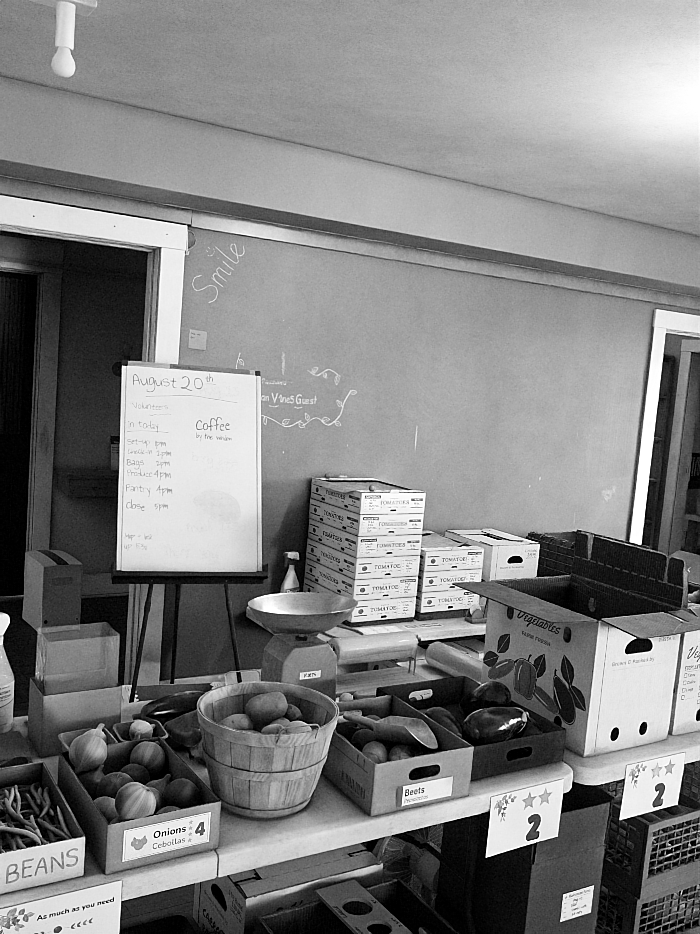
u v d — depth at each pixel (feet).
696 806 9.944
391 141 11.725
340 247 13.892
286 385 13.802
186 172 11.486
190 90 10.212
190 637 13.520
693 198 13.620
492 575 14.501
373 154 12.494
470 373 15.629
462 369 15.527
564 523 17.300
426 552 13.606
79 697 6.420
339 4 7.489
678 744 7.528
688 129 10.169
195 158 11.523
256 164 11.964
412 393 15.046
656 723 7.510
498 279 15.678
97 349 18.900
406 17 7.647
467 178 13.500
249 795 5.657
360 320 14.335
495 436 16.112
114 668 15.211
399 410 14.955
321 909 7.150
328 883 7.444
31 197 11.477
